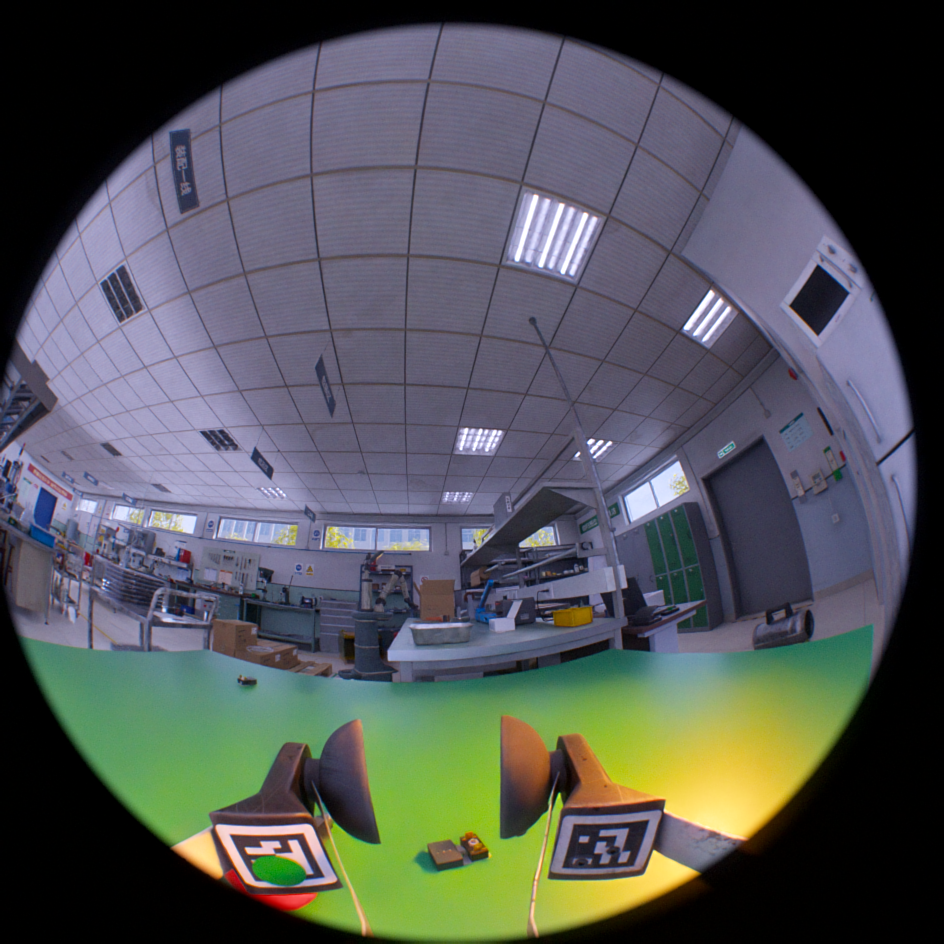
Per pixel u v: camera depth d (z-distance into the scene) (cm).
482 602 174.7
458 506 521.5
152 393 167.3
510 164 71.3
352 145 53.6
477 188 87.0
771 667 14.3
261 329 154.4
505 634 96.7
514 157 66.8
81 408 116.1
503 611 128.5
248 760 13.4
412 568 465.9
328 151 53.3
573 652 141.8
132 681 13.2
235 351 164.8
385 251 121.8
